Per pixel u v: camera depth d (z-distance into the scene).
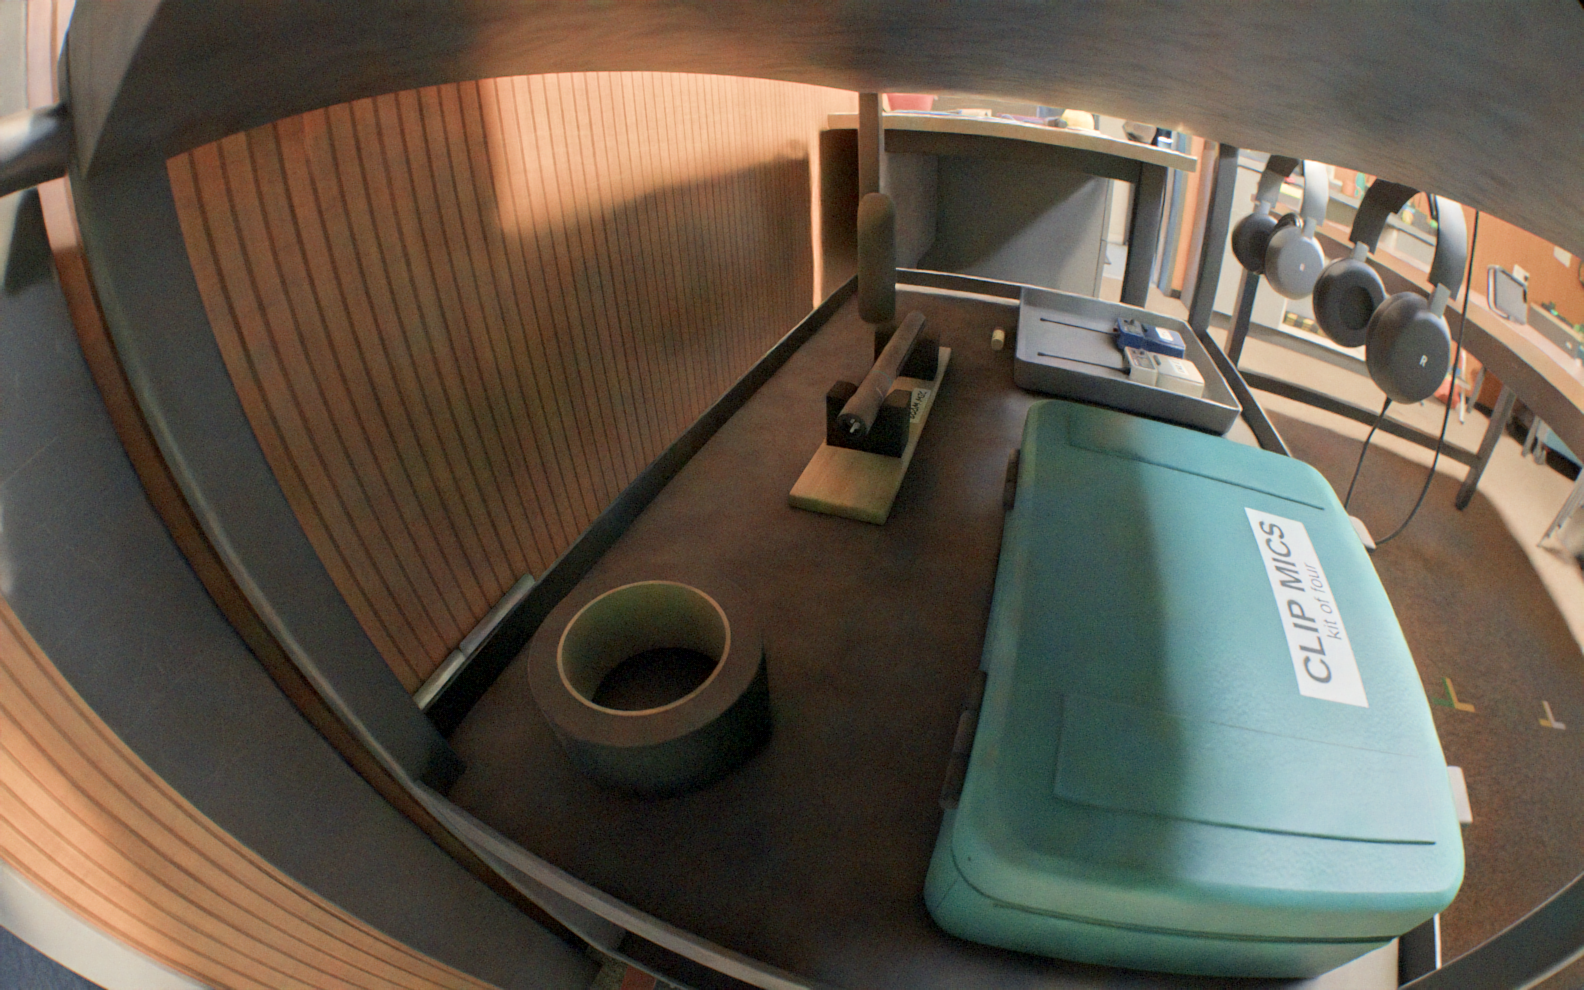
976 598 0.346
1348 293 0.319
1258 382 1.366
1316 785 0.130
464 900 0.334
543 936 0.433
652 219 0.488
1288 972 0.133
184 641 0.156
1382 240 1.605
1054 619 0.205
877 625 0.335
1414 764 0.121
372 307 0.268
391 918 0.269
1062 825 0.144
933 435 0.496
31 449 0.084
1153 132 0.631
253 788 0.187
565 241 0.398
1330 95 0.100
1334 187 1.791
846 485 0.423
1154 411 0.509
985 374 0.592
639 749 0.228
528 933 0.411
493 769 0.269
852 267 1.090
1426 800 0.108
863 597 0.353
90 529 0.113
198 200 0.152
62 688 0.125
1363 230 0.293
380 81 0.138
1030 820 0.147
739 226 0.641
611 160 0.414
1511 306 0.300
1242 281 1.240
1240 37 0.087
